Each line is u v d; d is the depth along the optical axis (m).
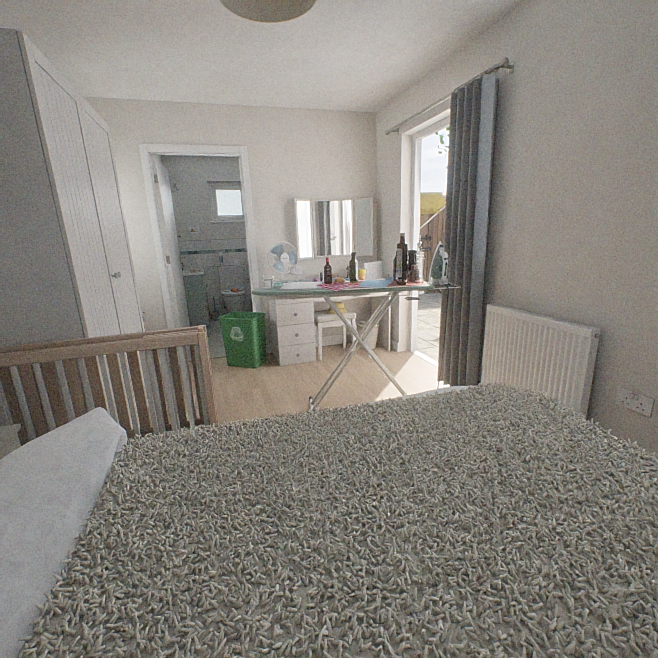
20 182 1.419
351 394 2.853
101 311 1.849
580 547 0.644
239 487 0.827
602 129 1.636
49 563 0.664
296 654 0.508
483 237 2.287
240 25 2.057
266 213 3.599
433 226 6.813
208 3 1.852
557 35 1.786
